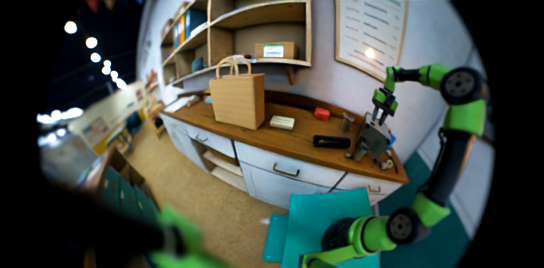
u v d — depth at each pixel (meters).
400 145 0.397
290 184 0.575
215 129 0.517
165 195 0.858
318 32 0.348
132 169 0.586
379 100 0.173
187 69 0.728
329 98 0.612
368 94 0.431
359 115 0.544
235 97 0.438
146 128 2.418
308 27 0.225
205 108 0.745
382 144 0.266
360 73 0.385
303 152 0.400
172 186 1.009
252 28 0.453
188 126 0.690
